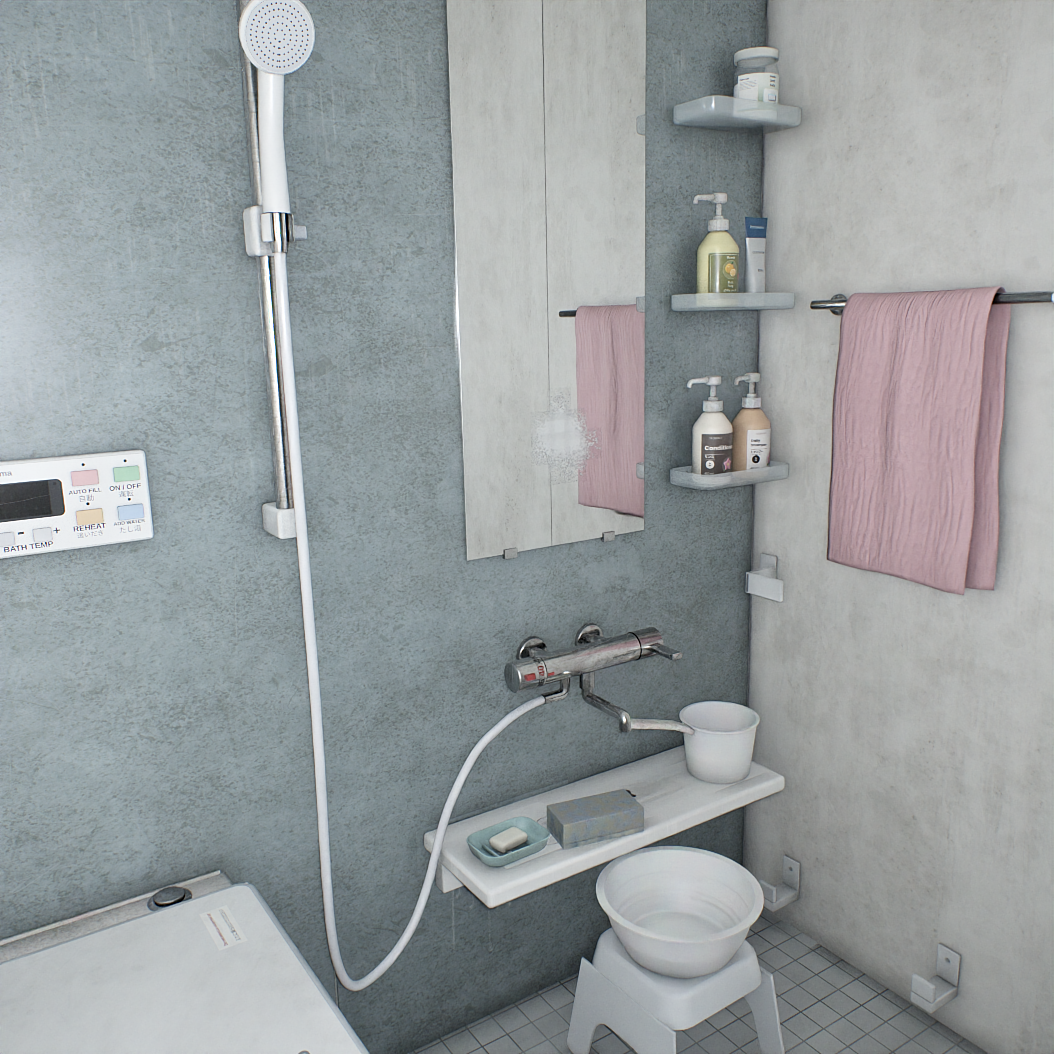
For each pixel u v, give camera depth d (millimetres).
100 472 1174
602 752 1734
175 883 1328
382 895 1523
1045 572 1385
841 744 1744
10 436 1128
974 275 1413
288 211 1147
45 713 1200
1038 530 1385
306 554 1238
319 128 1267
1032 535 1393
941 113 1421
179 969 1135
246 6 1044
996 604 1455
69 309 1140
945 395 1399
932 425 1423
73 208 1125
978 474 1420
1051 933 1453
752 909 1452
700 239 1661
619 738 1752
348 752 1447
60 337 1140
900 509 1483
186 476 1247
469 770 1499
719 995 1449
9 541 1128
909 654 1597
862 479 1537
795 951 1838
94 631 1216
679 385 1690
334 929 1356
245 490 1293
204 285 1220
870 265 1557
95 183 1133
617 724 1743
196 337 1225
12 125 1078
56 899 1245
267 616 1340
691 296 1671
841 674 1722
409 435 1415
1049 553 1376
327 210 1292
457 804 1575
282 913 1430
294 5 1058
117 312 1169
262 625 1338
